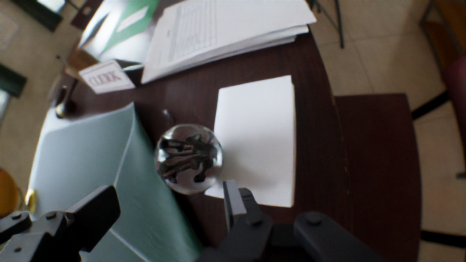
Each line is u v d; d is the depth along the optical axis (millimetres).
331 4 1068
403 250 217
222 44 274
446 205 393
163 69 325
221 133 233
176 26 359
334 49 950
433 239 172
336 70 904
